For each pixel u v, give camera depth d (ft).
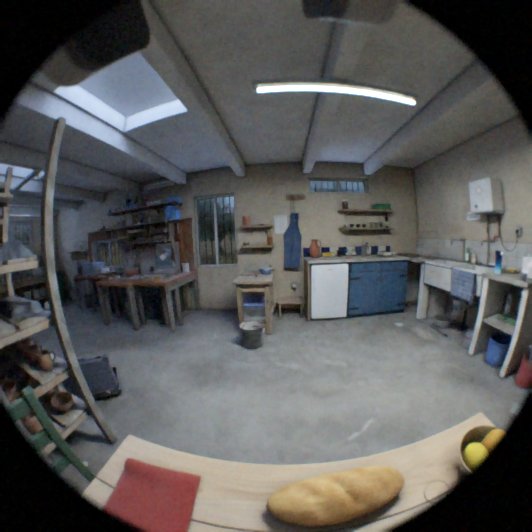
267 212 10.943
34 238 10.238
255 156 9.570
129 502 0.471
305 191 10.629
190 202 11.262
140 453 0.922
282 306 10.485
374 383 4.510
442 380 3.716
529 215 2.703
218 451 2.841
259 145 8.290
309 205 10.695
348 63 2.633
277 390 4.816
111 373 3.752
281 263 11.178
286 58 3.209
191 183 11.133
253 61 3.306
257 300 9.198
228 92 4.474
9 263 1.406
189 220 11.343
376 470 0.669
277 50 2.950
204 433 3.294
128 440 1.012
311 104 5.141
